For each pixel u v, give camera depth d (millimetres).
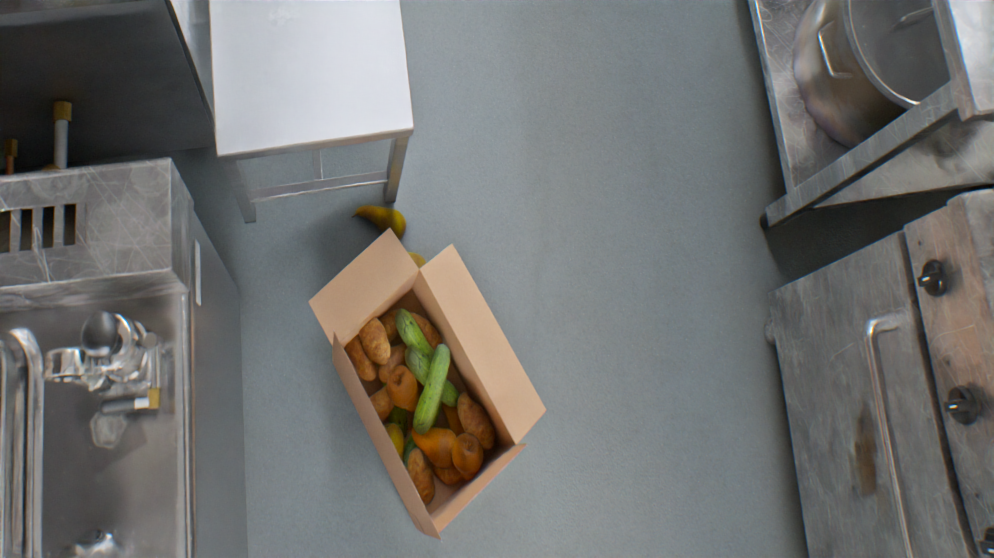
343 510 2000
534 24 2332
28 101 1750
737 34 2324
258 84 1735
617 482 2015
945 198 2197
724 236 2174
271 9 1780
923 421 1407
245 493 1869
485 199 2200
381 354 1970
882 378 1444
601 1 2351
